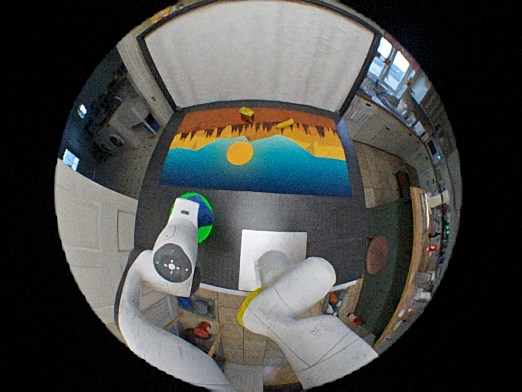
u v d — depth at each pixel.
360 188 0.652
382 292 0.597
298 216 0.613
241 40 0.378
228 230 0.597
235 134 0.758
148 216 0.610
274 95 0.829
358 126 1.254
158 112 0.900
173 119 0.851
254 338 0.849
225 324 0.929
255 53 0.480
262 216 0.616
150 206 0.630
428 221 0.343
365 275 1.022
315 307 0.990
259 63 0.560
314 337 0.074
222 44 0.389
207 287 0.507
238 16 0.184
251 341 0.826
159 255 0.137
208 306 1.002
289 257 0.547
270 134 0.754
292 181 0.663
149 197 0.647
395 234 0.745
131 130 1.320
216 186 0.659
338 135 0.765
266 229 0.609
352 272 0.504
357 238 0.564
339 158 0.708
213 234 0.591
